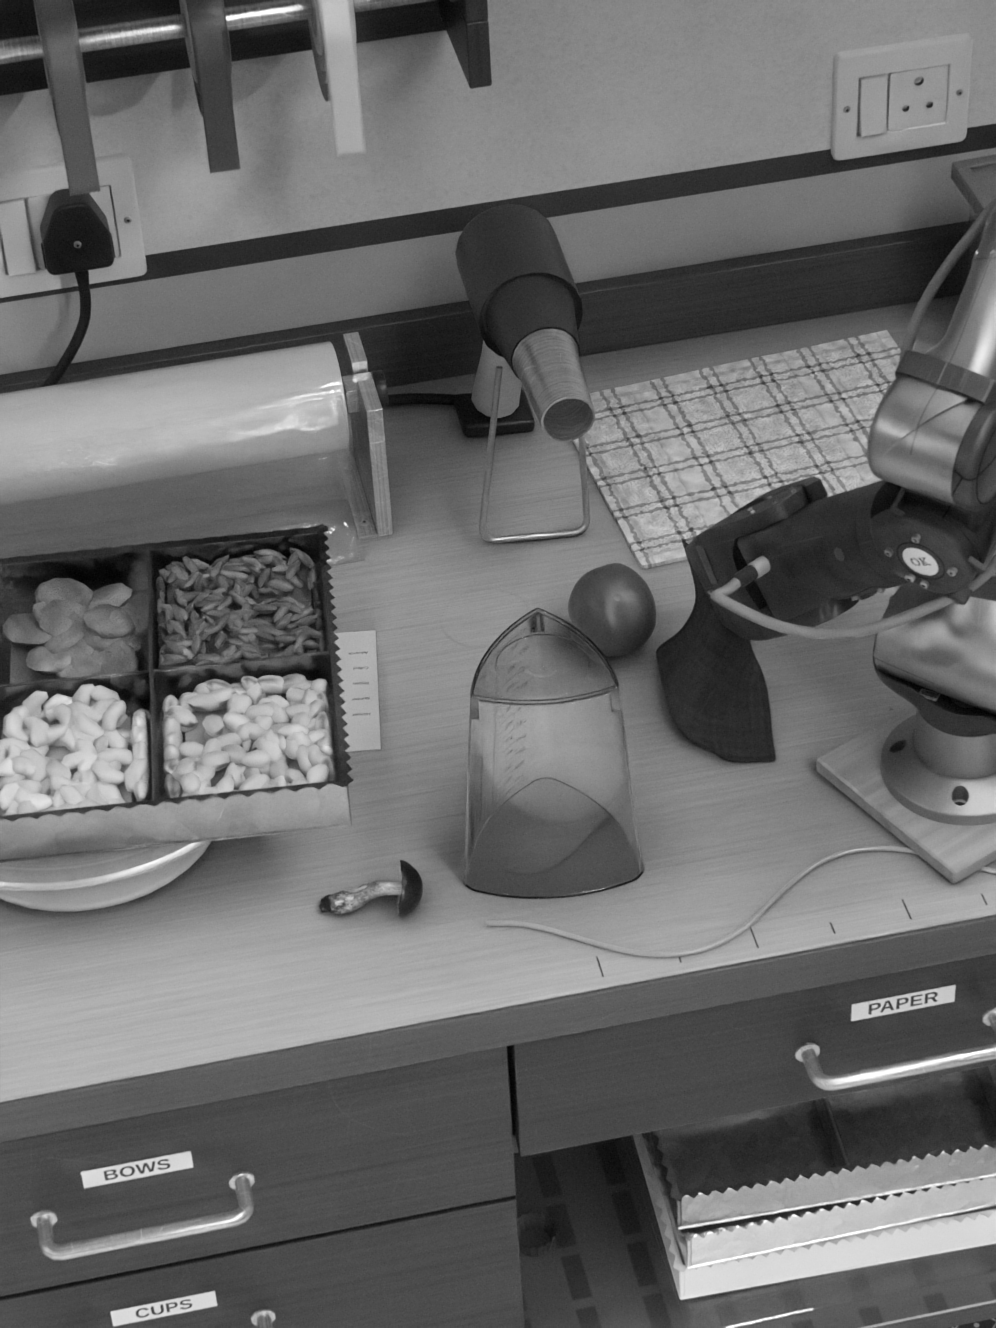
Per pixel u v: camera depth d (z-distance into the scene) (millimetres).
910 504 1778
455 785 2022
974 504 1728
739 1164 2196
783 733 2045
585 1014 1885
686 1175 2191
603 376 2365
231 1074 1854
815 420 2301
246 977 1899
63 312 2285
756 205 2353
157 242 2263
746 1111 2003
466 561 2200
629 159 2302
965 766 1944
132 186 2219
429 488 2268
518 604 2161
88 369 2302
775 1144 2209
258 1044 1856
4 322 2280
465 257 2184
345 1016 1870
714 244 2368
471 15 2053
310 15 2064
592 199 2318
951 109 2323
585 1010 1883
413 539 2223
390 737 2061
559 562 2194
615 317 2368
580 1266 2286
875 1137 2209
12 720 1914
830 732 2043
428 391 2361
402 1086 1917
